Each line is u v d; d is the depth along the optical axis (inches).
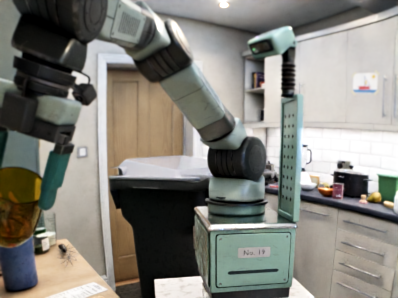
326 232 98.94
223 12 101.01
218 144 32.54
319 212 99.33
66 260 43.30
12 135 58.16
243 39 120.43
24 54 12.17
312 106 103.87
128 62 101.64
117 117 114.56
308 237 105.14
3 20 51.30
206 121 29.43
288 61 28.25
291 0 90.35
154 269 93.00
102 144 107.69
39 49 12.00
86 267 40.71
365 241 88.63
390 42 76.15
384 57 78.74
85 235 115.89
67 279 37.10
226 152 33.82
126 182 84.92
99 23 12.89
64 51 12.16
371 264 88.66
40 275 38.31
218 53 117.54
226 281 33.99
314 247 104.05
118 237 131.07
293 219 33.05
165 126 125.81
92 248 118.84
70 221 111.26
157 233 87.91
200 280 46.01
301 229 106.75
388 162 100.48
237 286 34.54
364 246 89.26
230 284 34.19
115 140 117.42
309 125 107.20
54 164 14.51
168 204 82.81
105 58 96.89
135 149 122.82
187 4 94.32
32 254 34.31
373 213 83.68
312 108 104.12
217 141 31.86
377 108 85.58
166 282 45.27
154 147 126.58
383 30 76.64
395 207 80.23
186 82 25.15
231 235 32.40
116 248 131.63
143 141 122.99
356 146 108.57
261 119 134.98
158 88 118.47
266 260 34.06
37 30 11.96
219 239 32.31
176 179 76.87
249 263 33.80
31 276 34.46
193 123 29.43
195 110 28.02
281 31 25.30
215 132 30.70
